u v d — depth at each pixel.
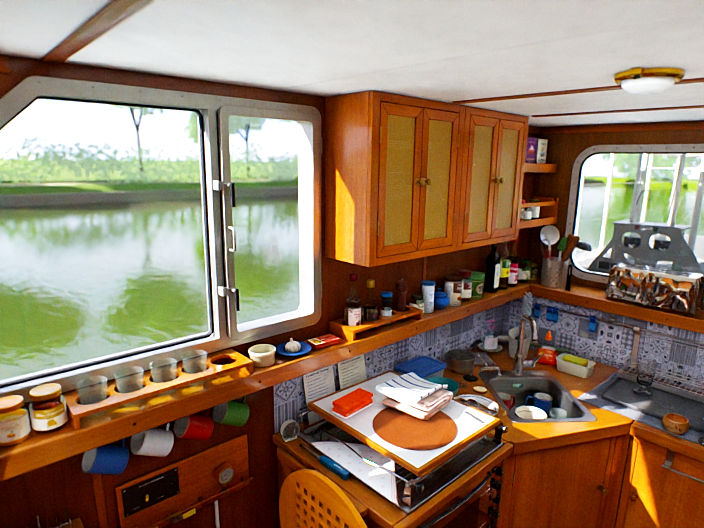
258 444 1.712
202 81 1.348
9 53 1.019
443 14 0.729
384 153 1.561
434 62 1.072
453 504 1.517
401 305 2.000
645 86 1.107
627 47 0.899
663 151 2.286
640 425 1.837
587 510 1.925
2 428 1.065
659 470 1.809
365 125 1.523
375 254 1.614
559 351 2.577
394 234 1.675
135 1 0.668
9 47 0.965
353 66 1.132
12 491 1.191
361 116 1.531
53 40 0.909
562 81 1.273
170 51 0.998
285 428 1.720
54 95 1.109
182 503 1.524
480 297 2.379
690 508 1.745
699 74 1.130
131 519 1.413
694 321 2.063
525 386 2.249
